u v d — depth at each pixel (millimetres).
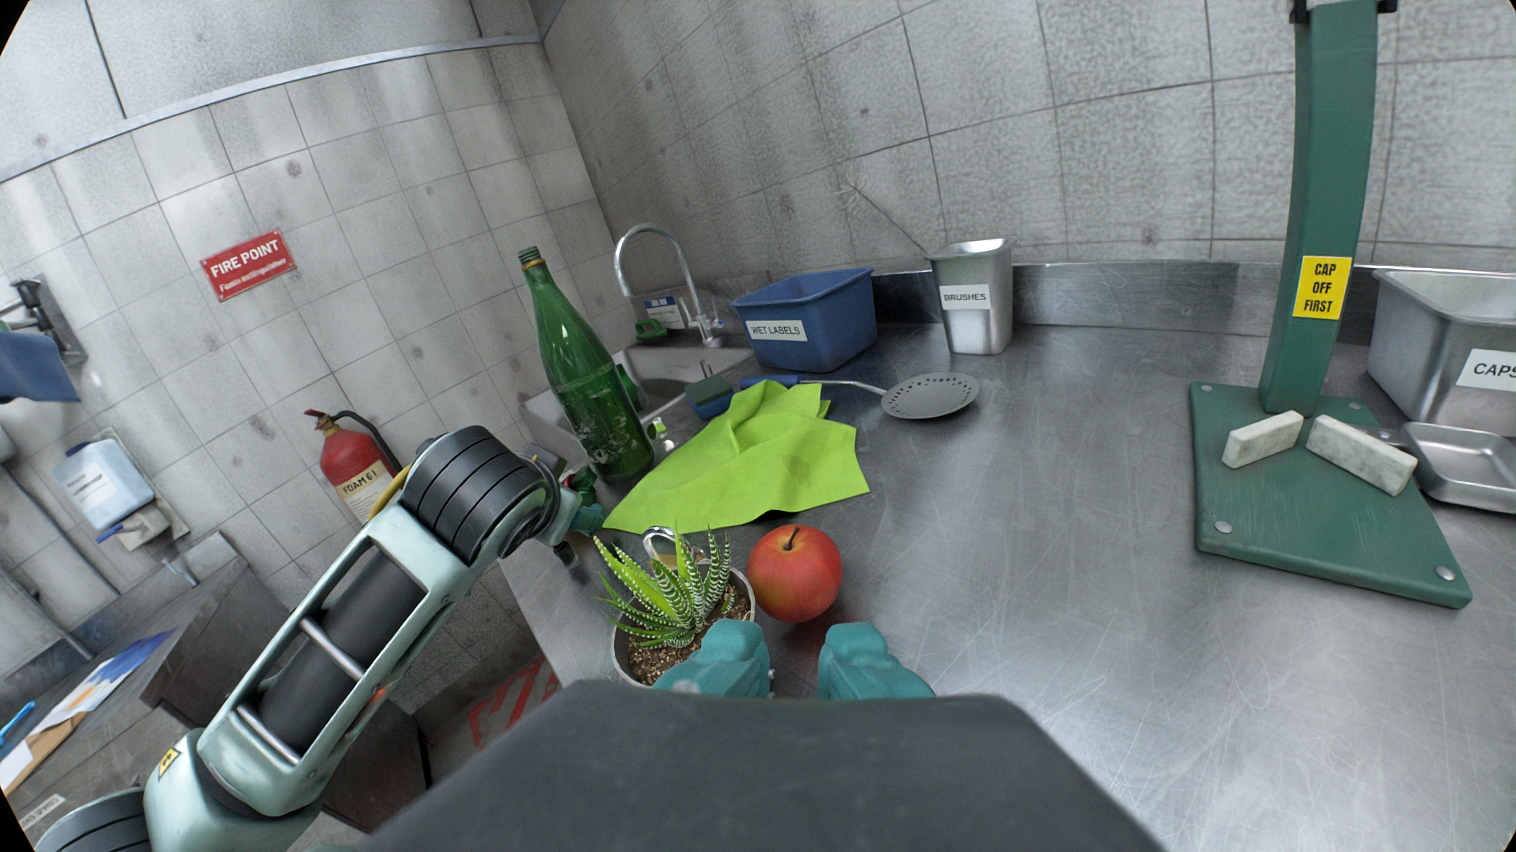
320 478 884
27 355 295
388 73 817
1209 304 411
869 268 669
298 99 680
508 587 1314
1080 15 367
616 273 943
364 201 865
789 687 237
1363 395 240
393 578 174
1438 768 64
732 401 625
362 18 722
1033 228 565
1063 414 390
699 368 1163
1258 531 190
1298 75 160
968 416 441
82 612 432
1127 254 488
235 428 717
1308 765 98
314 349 843
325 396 877
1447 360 154
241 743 111
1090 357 469
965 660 218
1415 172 201
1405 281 210
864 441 460
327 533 903
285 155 696
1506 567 89
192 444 642
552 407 1297
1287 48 240
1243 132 316
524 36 1042
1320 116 152
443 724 1150
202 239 600
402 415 1034
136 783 263
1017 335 588
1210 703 142
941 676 215
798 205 841
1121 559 234
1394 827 61
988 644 222
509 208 1156
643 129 1017
